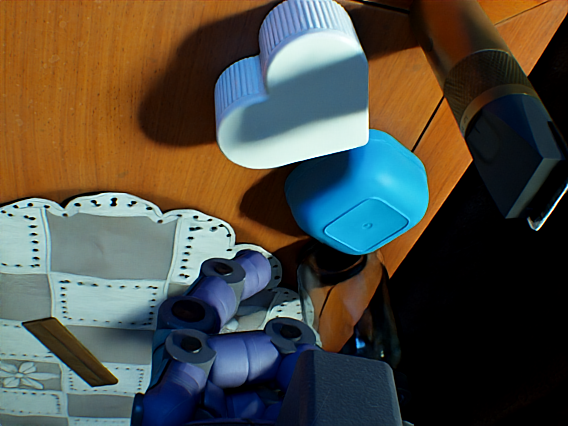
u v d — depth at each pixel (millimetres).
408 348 1042
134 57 347
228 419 100
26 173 411
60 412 772
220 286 147
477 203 732
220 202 466
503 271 871
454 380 940
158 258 509
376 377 81
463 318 977
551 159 239
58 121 378
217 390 115
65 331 585
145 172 428
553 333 721
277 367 121
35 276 514
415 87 394
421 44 329
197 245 497
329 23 309
